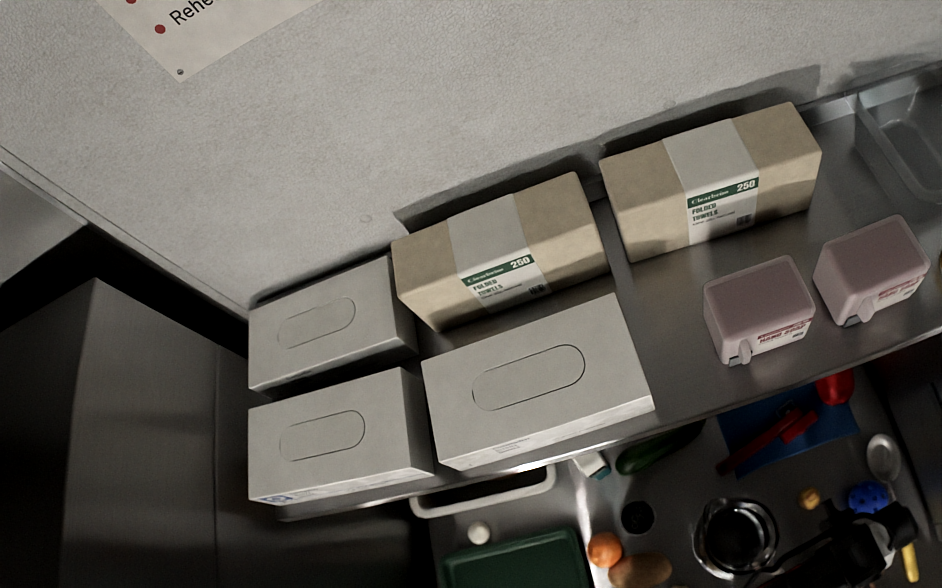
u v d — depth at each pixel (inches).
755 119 23.18
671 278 26.36
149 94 19.56
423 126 24.04
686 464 40.58
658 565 36.53
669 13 20.55
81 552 18.51
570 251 25.32
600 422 23.66
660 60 22.64
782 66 23.59
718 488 38.91
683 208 23.81
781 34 21.91
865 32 22.03
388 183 26.78
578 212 24.46
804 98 25.61
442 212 29.38
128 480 22.19
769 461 38.25
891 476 34.05
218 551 25.73
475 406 24.45
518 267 25.57
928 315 20.87
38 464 20.21
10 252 24.95
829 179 25.30
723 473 38.55
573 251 25.36
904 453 34.47
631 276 27.18
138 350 25.42
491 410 24.12
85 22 16.23
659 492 40.43
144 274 29.02
